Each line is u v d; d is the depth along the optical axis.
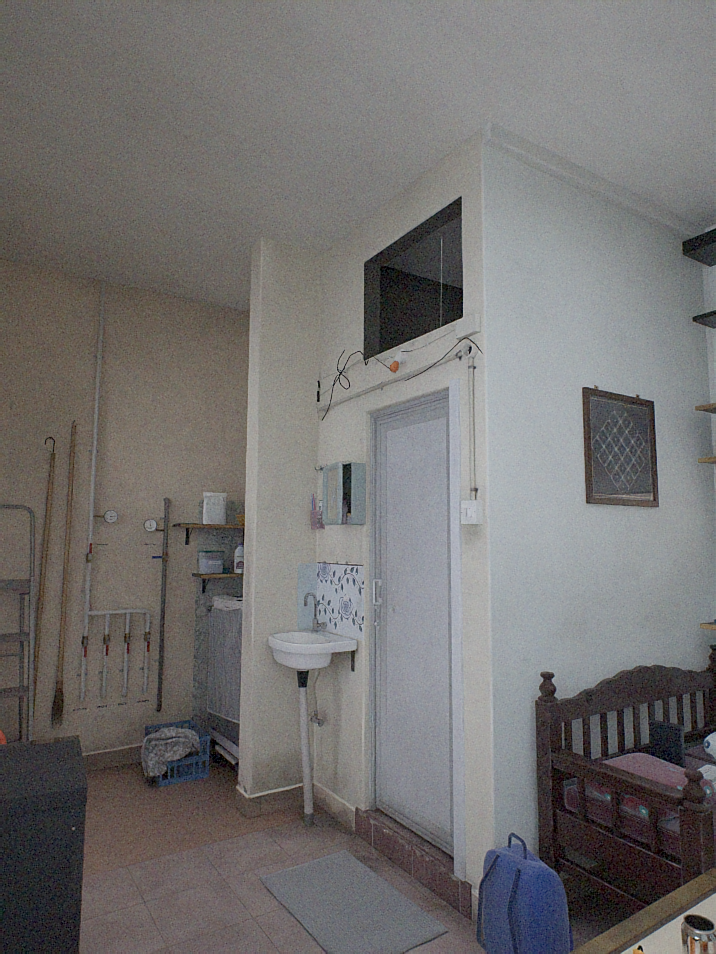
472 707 2.305
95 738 3.691
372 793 2.870
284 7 1.915
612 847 2.018
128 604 3.857
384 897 2.359
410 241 2.951
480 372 2.380
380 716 2.883
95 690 3.714
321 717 3.237
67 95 2.299
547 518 2.471
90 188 2.909
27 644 3.544
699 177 2.797
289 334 3.406
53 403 3.727
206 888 2.430
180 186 2.889
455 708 2.361
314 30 2.001
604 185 2.802
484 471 2.328
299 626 3.281
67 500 3.676
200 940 2.115
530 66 2.148
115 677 3.780
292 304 3.433
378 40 2.040
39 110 2.381
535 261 2.569
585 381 2.677
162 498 4.027
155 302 4.114
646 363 2.937
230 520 4.259
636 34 2.010
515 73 2.180
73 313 3.832
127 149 2.616
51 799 1.472
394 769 2.783
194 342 4.236
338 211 3.101
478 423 2.372
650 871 1.905
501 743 2.236
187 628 4.041
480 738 2.261
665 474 2.942
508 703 2.271
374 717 2.909
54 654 3.613
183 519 4.089
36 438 3.661
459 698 2.346
